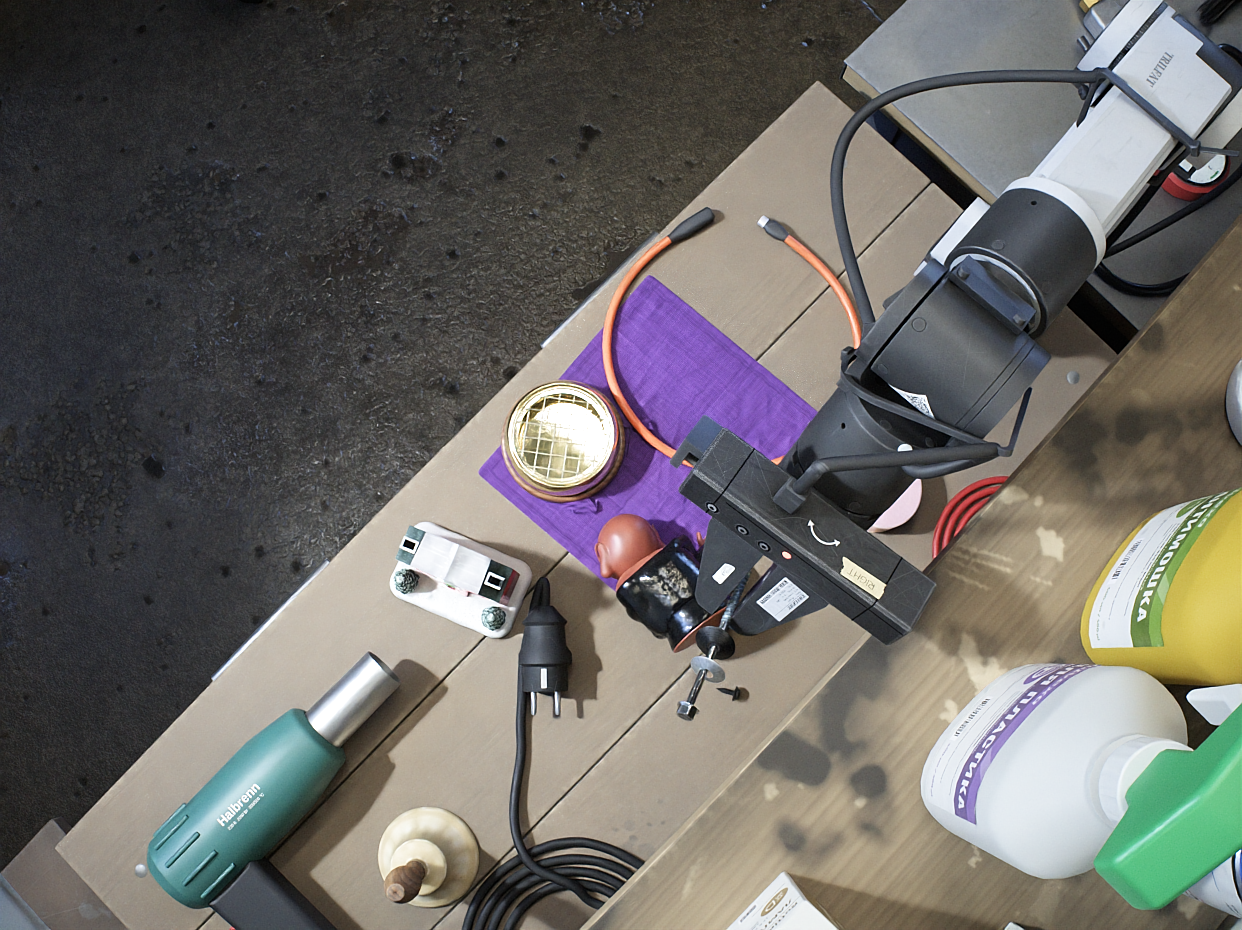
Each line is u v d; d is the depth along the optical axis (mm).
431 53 2024
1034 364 537
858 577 566
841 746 600
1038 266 552
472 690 1019
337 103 2013
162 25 2036
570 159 1998
